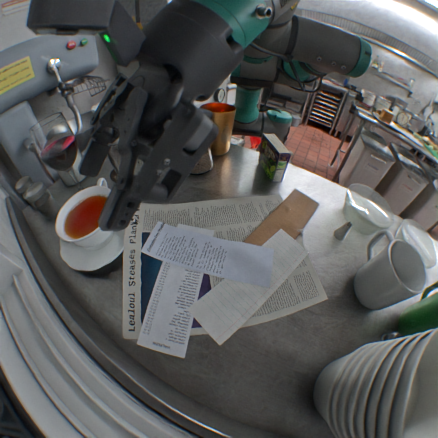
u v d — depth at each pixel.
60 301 0.143
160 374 0.155
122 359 0.137
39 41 0.211
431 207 1.094
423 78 1.504
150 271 0.235
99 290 0.210
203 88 0.101
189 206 0.316
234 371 0.164
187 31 0.070
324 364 0.165
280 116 0.506
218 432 0.087
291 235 0.283
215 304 0.215
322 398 0.114
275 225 0.294
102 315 0.189
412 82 1.614
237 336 0.191
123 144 0.095
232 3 0.067
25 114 0.315
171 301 0.213
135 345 0.173
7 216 0.198
